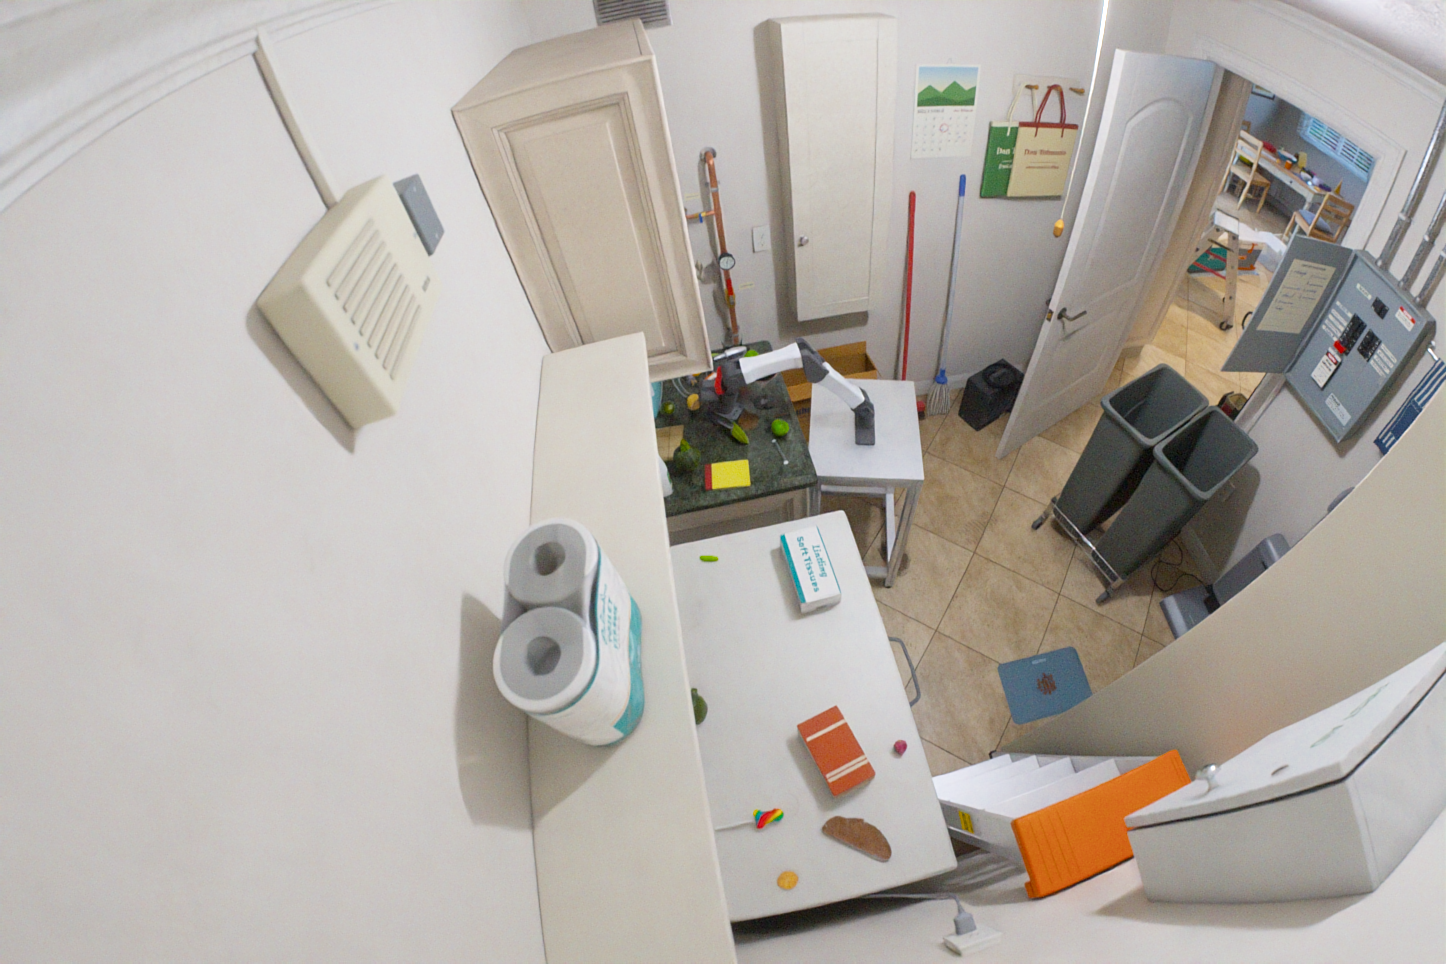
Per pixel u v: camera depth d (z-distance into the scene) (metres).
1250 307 3.423
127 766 0.147
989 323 2.754
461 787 0.463
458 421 0.655
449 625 0.532
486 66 0.907
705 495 1.721
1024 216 2.227
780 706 1.373
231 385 0.282
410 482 0.515
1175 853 0.455
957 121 1.824
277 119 0.315
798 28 1.371
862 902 1.377
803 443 1.811
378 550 0.437
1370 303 1.024
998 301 2.636
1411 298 0.856
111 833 0.120
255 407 0.306
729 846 1.176
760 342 2.129
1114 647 2.116
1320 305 1.208
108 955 0.081
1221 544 2.086
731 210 2.042
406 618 0.457
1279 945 0.212
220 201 0.262
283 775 0.258
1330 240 3.421
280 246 0.337
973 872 1.335
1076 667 2.093
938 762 1.965
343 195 0.418
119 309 0.182
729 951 0.478
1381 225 0.906
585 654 0.496
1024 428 2.667
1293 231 4.277
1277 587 0.658
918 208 2.147
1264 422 1.716
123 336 0.187
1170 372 1.900
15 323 0.107
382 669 0.401
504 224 0.907
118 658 0.163
